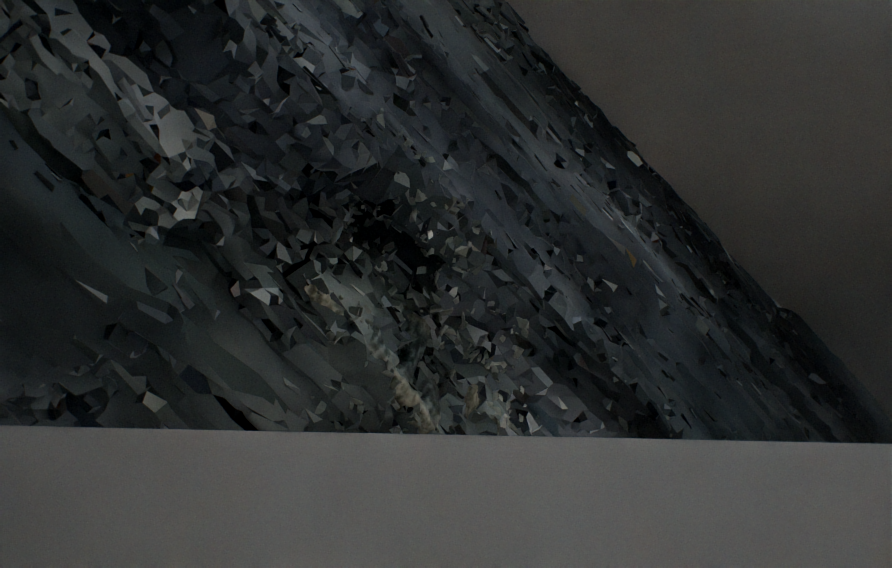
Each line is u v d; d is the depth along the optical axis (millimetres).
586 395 104
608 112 129
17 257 91
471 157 104
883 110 127
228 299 95
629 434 105
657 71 128
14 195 90
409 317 101
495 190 104
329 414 97
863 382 133
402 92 102
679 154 129
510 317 103
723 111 128
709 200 130
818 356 129
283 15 96
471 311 103
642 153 130
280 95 93
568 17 127
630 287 110
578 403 105
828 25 125
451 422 99
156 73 92
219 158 94
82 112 92
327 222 97
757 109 128
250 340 95
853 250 130
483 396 103
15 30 91
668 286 114
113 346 94
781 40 126
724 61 127
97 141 92
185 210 94
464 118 106
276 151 95
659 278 114
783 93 127
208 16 91
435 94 104
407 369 98
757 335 122
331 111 94
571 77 128
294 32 95
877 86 126
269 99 93
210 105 93
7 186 90
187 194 94
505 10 123
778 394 122
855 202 129
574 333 103
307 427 97
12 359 94
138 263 93
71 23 91
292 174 96
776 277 131
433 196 99
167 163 92
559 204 109
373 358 96
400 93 102
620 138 125
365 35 103
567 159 116
